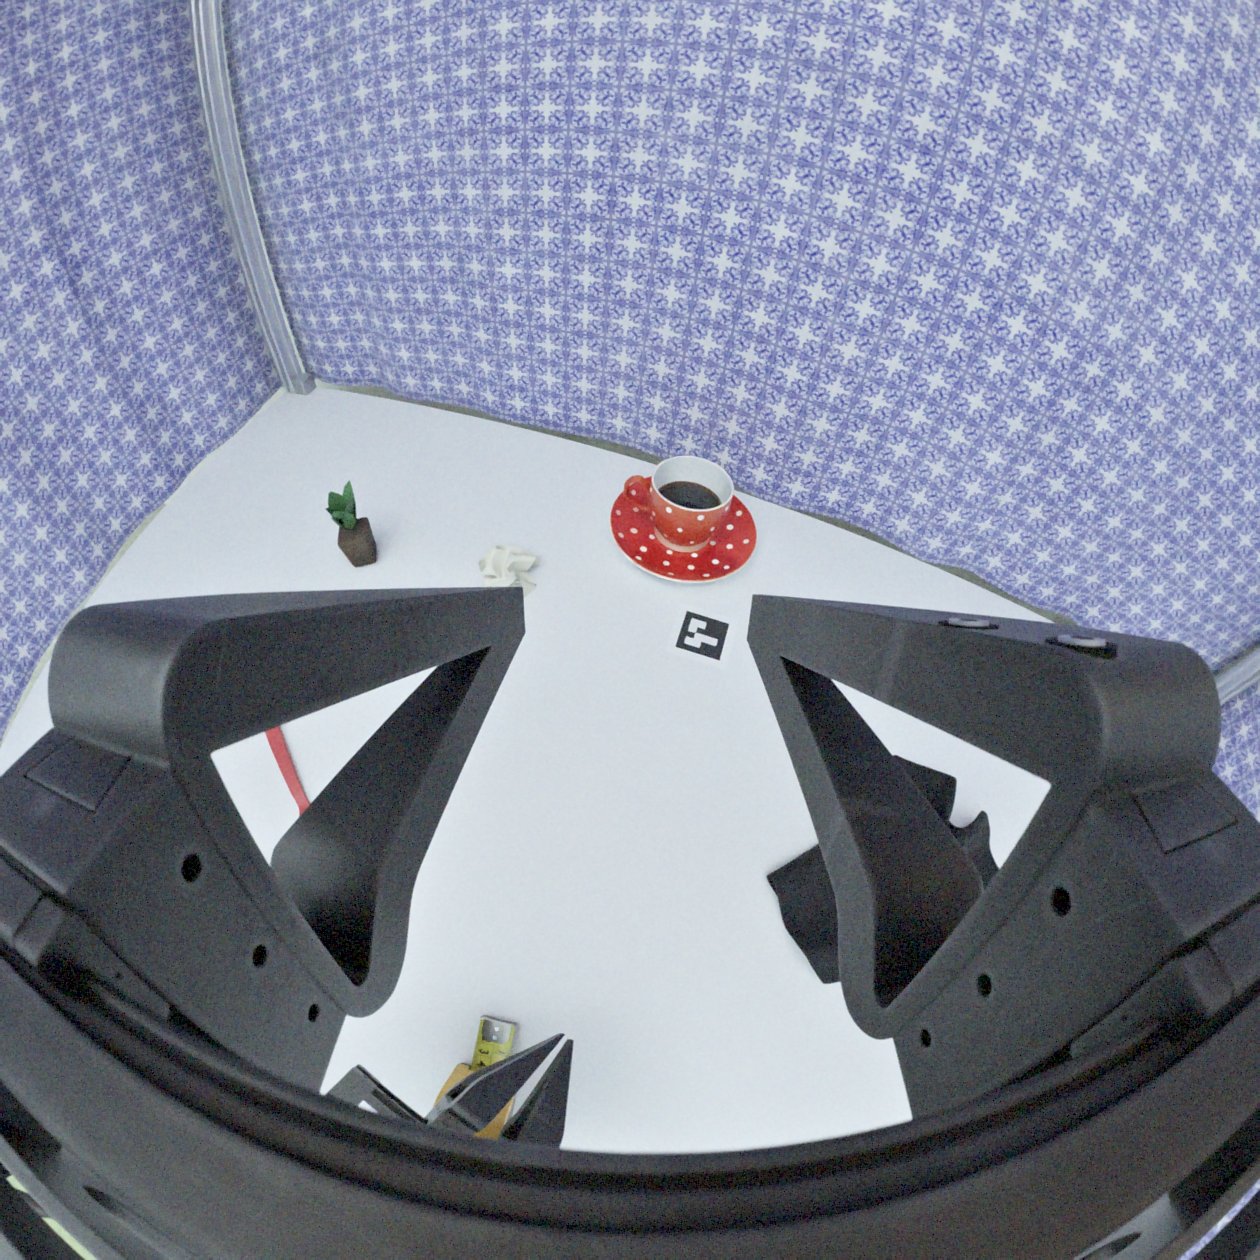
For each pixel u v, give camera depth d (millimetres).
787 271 375
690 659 467
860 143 254
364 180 387
